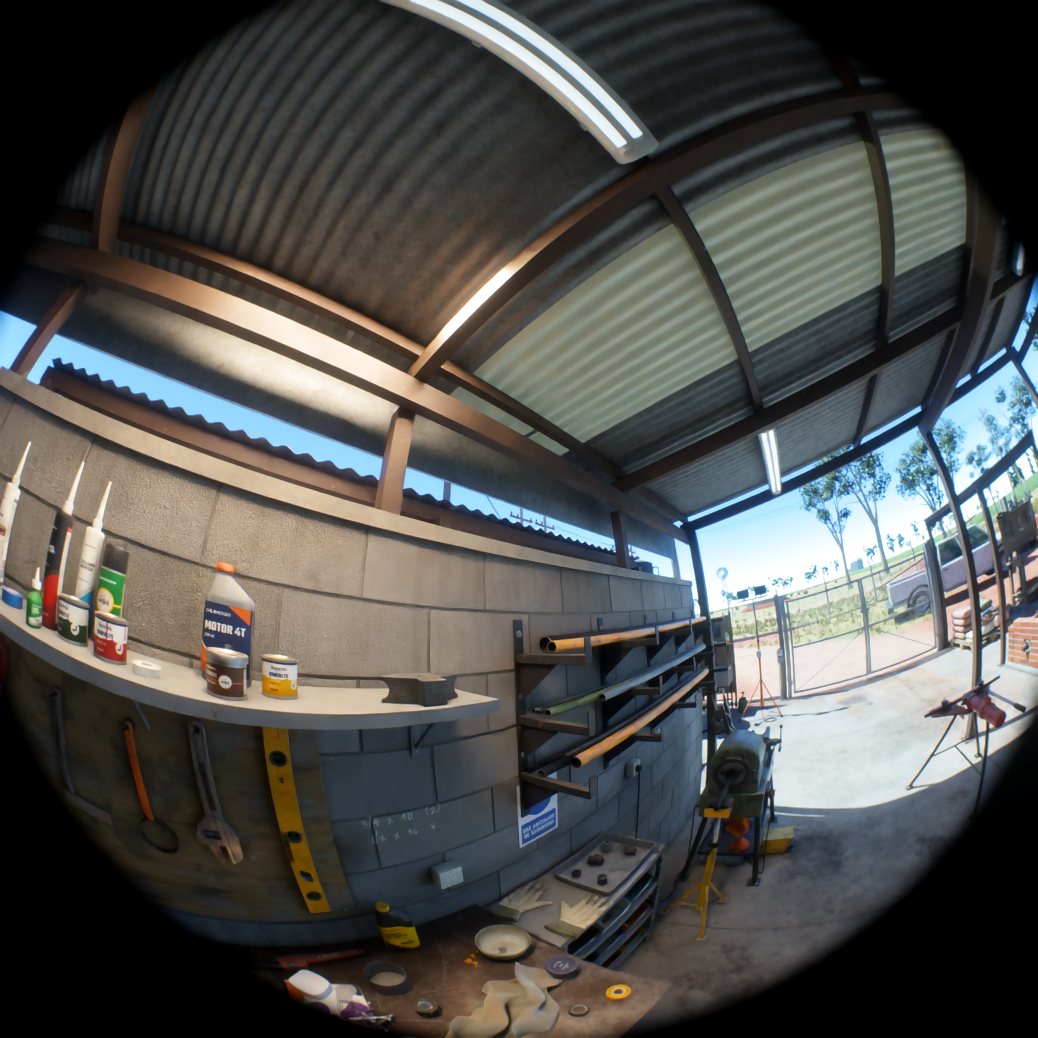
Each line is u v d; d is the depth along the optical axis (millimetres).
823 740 1740
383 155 442
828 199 397
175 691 211
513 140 458
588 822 883
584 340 1101
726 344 1102
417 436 1171
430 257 759
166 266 422
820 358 1092
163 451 407
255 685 408
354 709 426
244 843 195
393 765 571
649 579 1916
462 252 763
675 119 356
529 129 429
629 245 757
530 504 1530
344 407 970
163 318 474
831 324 891
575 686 1137
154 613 321
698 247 680
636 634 1373
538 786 750
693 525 2806
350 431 966
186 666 338
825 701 2660
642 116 366
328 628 617
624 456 1878
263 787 321
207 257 460
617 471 1924
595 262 813
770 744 1308
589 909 385
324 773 448
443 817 570
